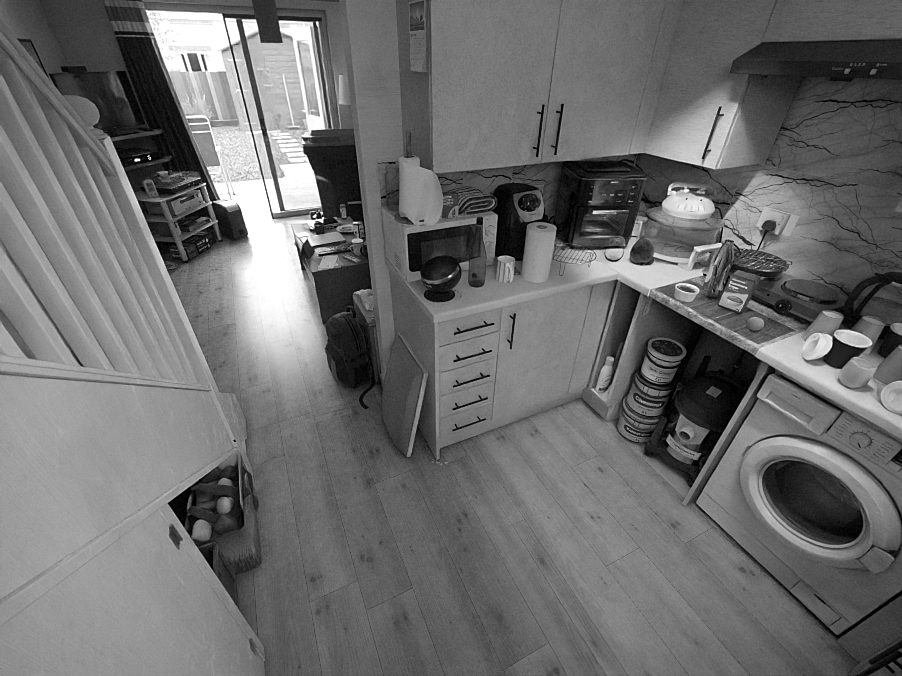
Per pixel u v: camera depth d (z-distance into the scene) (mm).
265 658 1424
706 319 1567
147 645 705
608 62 1634
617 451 2184
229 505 1615
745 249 1868
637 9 1569
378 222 1919
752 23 1443
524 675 1391
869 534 1272
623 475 2059
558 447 2203
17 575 469
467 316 1690
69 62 3709
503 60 1459
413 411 1982
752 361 2049
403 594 1596
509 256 1802
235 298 3510
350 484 2002
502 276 1782
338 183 3929
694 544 1770
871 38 1191
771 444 1484
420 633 1489
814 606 1525
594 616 1539
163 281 1365
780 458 1483
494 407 2099
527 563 1698
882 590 1314
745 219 1920
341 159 3767
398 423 2043
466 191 1819
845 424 1287
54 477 577
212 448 1462
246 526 1562
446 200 1676
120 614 651
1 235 645
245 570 1653
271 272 3933
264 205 5666
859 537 1316
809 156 1647
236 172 7164
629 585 1630
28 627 468
